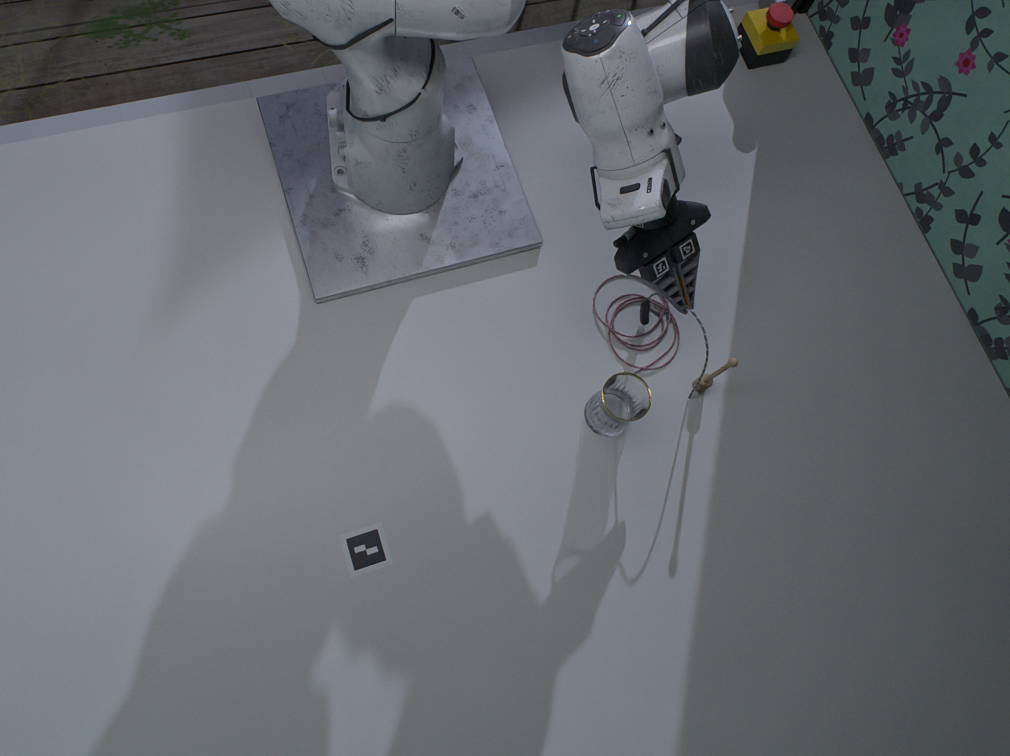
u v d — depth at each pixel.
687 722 0.851
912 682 0.900
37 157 0.949
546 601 0.870
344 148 0.904
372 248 0.960
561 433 0.934
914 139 1.072
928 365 1.038
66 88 1.886
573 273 1.004
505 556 0.879
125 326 0.899
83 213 0.935
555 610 0.868
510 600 0.865
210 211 0.959
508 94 1.078
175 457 0.861
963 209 1.027
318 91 1.019
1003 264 0.991
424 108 0.807
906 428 1.003
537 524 0.895
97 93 1.893
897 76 1.070
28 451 0.841
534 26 2.151
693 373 0.984
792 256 1.061
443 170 0.967
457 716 0.820
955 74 0.981
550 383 0.952
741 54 1.157
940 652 0.916
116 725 0.772
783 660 0.887
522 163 1.046
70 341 0.884
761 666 0.881
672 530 0.916
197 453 0.866
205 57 1.971
